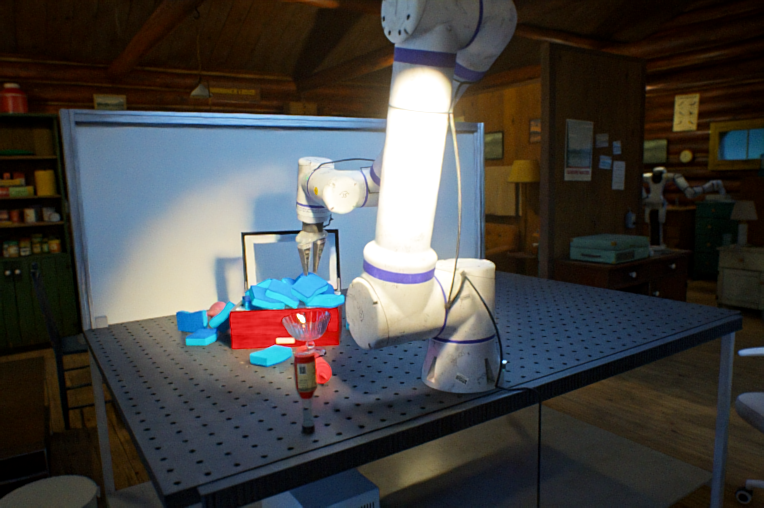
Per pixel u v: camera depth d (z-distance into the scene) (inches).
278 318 65.30
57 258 183.29
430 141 41.87
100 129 76.37
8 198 174.36
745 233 200.16
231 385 53.96
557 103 149.60
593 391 135.14
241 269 89.43
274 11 199.17
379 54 187.57
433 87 40.33
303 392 42.18
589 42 272.44
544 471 82.58
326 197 55.64
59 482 75.46
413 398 49.41
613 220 168.87
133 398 51.32
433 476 82.31
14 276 176.99
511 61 279.42
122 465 106.22
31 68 187.03
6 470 92.40
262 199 90.15
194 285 85.61
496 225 219.98
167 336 72.16
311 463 39.49
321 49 228.33
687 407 123.93
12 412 88.86
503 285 98.48
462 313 49.31
